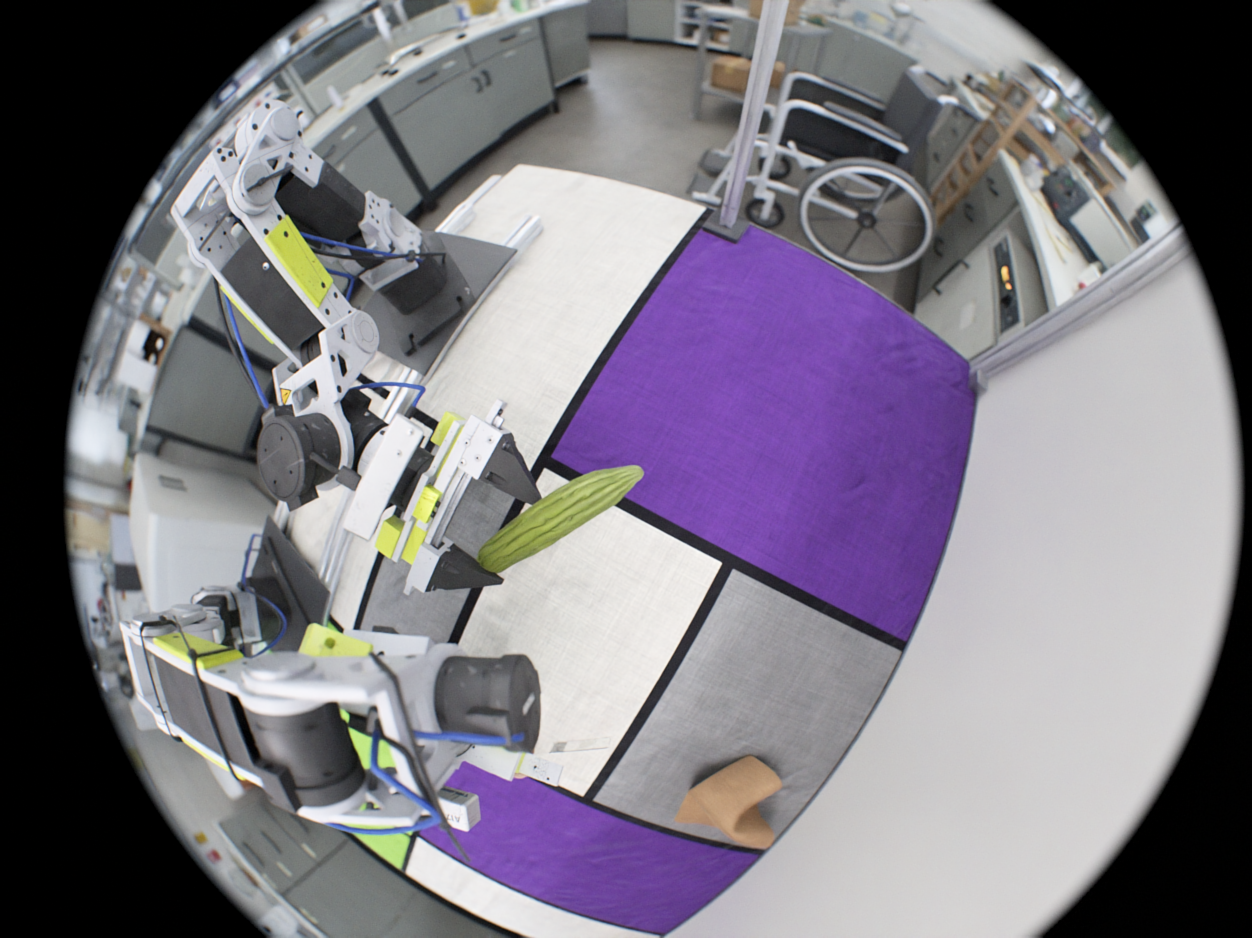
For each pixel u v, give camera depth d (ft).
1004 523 1.041
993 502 1.152
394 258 0.965
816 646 1.321
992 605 0.941
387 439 0.663
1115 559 0.426
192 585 1.647
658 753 1.259
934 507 1.398
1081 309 0.620
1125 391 0.441
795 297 1.526
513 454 0.926
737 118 5.025
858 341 1.500
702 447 1.424
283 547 1.230
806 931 0.559
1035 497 0.897
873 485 1.409
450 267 1.384
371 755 0.319
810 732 1.267
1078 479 0.677
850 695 1.288
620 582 1.355
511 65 3.103
